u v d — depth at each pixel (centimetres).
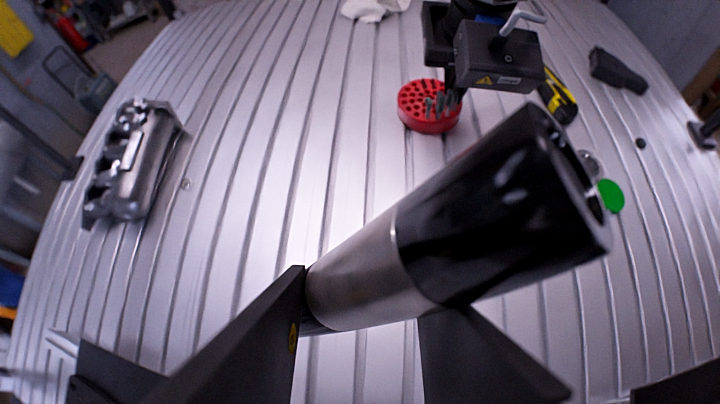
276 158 36.9
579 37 46.3
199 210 34.4
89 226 32.7
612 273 25.0
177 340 26.6
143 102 33.8
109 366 21.7
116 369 21.6
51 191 147.8
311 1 59.7
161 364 25.4
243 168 36.8
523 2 53.9
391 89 40.9
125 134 37.4
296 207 33.1
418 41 46.6
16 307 92.8
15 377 22.6
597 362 21.0
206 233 32.7
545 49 44.3
